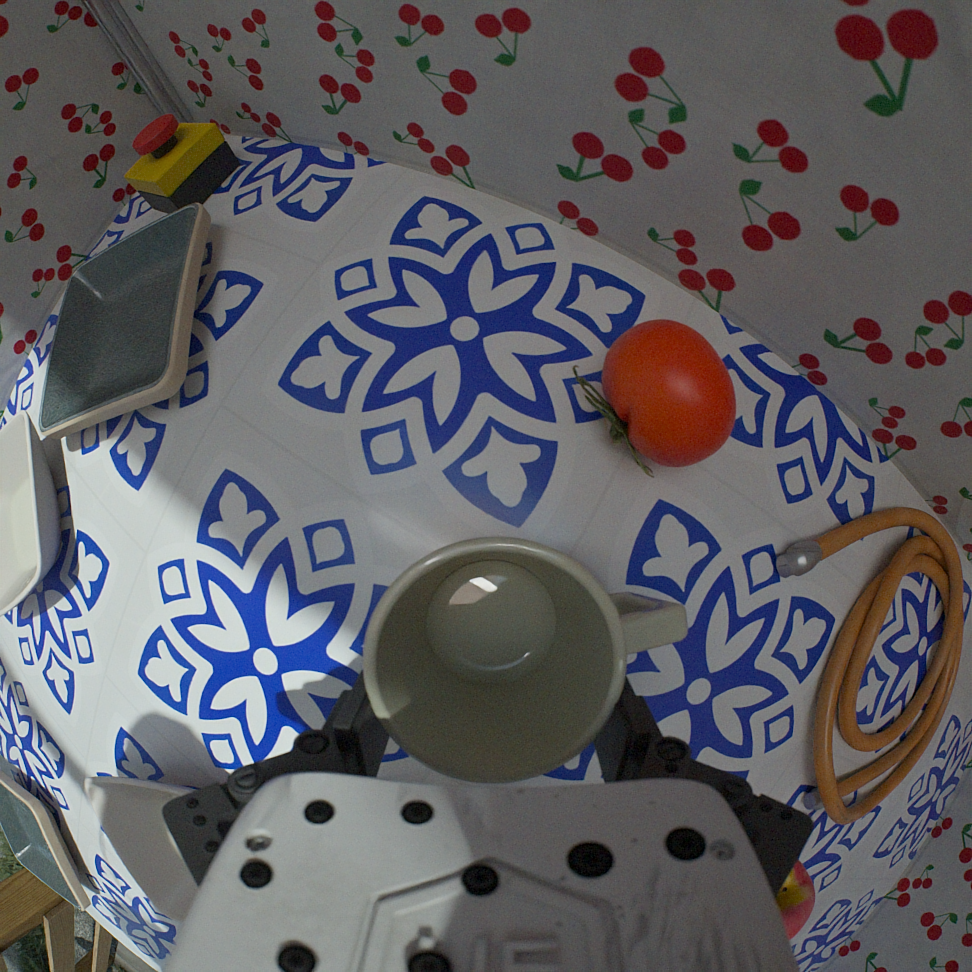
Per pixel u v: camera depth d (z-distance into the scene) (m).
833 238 0.121
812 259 0.140
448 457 0.214
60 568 0.213
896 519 0.185
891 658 0.184
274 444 0.219
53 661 0.203
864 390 0.180
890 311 0.125
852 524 0.189
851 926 0.130
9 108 0.082
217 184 0.249
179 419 0.224
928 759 0.162
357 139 0.230
